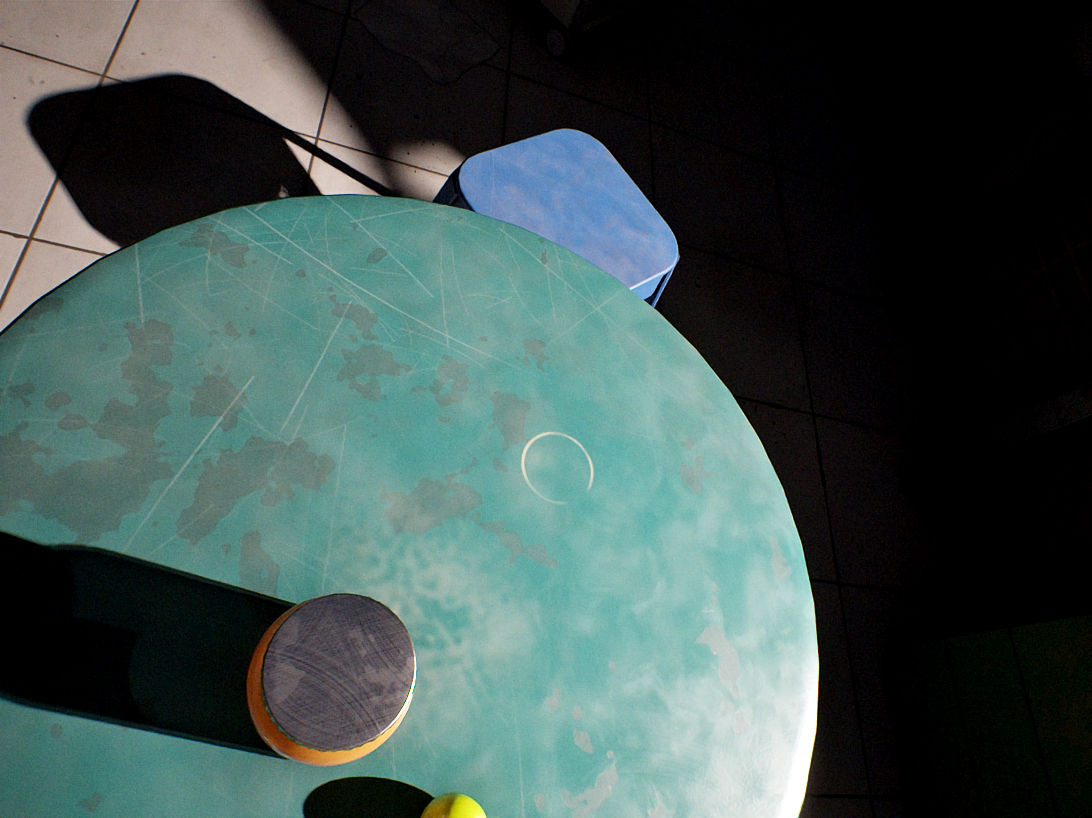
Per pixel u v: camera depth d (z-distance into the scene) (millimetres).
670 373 586
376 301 514
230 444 436
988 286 1723
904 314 1934
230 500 422
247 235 499
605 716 449
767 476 578
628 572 497
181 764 361
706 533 533
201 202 1311
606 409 547
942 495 1658
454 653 432
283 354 472
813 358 1730
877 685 1405
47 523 383
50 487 391
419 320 521
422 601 438
